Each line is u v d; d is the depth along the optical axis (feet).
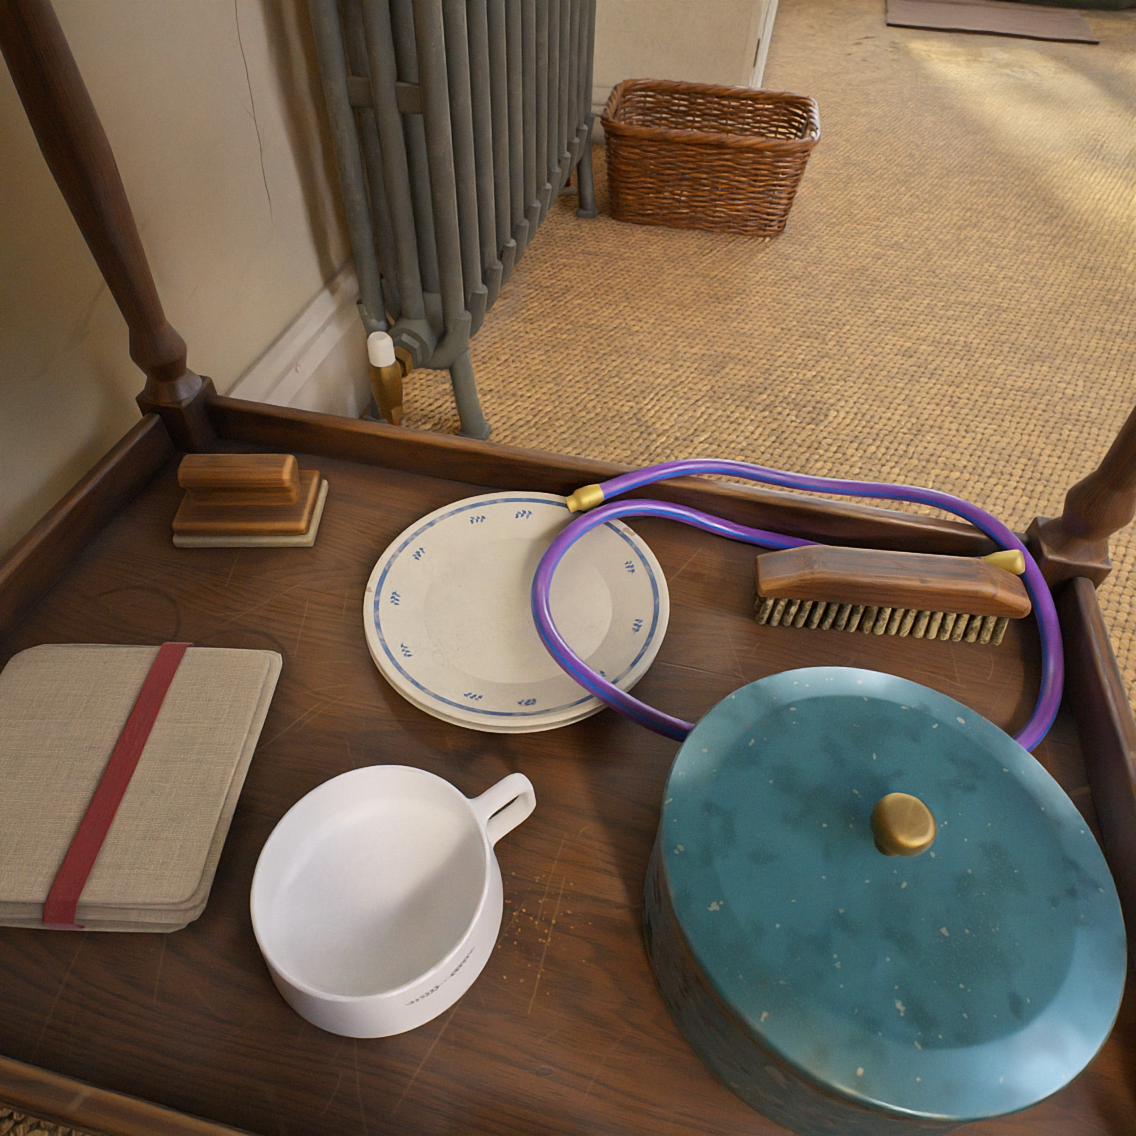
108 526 1.750
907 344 3.843
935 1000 0.863
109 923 1.174
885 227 4.742
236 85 2.260
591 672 1.376
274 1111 1.030
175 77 2.022
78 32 1.716
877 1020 0.849
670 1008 1.096
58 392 1.844
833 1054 0.832
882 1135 0.926
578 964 1.162
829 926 0.912
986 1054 0.831
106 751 1.320
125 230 1.567
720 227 4.608
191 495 1.698
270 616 1.589
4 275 1.651
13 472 1.764
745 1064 0.947
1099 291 4.267
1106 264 4.489
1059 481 3.167
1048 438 3.359
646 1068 1.074
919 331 3.930
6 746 1.322
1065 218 4.904
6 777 1.284
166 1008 1.107
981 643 1.593
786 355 3.746
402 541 1.644
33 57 1.323
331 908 1.190
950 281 4.298
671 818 1.009
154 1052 1.071
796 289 4.188
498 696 1.413
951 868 0.962
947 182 5.244
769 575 1.530
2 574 1.496
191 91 2.087
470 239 2.817
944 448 3.292
